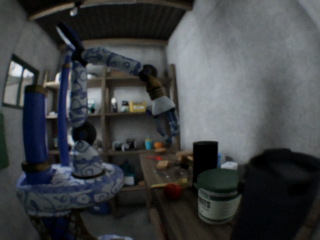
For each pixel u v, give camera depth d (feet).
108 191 1.296
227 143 2.061
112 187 1.361
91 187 1.154
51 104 4.064
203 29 2.396
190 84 3.411
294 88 0.786
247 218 0.234
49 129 3.879
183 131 4.037
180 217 0.937
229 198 0.715
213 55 2.257
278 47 0.867
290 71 0.796
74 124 1.347
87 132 1.397
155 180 1.869
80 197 1.030
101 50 1.366
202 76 2.779
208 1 1.894
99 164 1.467
